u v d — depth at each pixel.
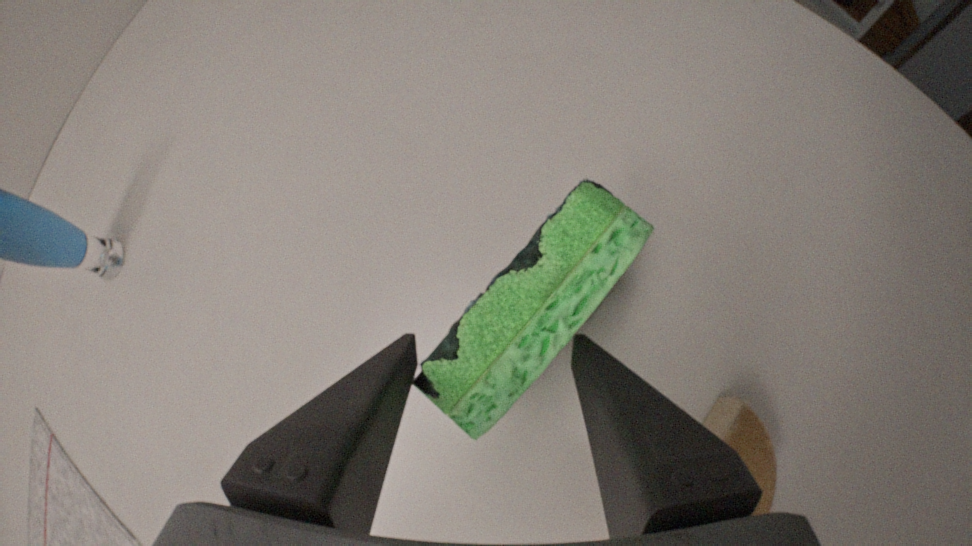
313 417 0.082
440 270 0.233
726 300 0.215
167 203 0.264
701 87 0.245
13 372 0.253
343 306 0.233
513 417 0.212
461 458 0.210
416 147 0.251
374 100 0.262
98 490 0.217
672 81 0.248
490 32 0.267
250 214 0.252
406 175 0.247
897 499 0.167
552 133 0.245
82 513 0.209
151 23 0.335
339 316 0.232
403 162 0.249
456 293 0.229
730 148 0.234
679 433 0.074
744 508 0.057
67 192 0.290
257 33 0.295
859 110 0.233
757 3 0.262
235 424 0.223
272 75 0.279
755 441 0.170
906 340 0.192
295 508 0.059
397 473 0.210
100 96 0.317
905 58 0.891
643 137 0.240
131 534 0.206
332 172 0.253
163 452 0.222
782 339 0.206
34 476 0.219
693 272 0.220
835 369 0.197
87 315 0.253
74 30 0.274
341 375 0.224
